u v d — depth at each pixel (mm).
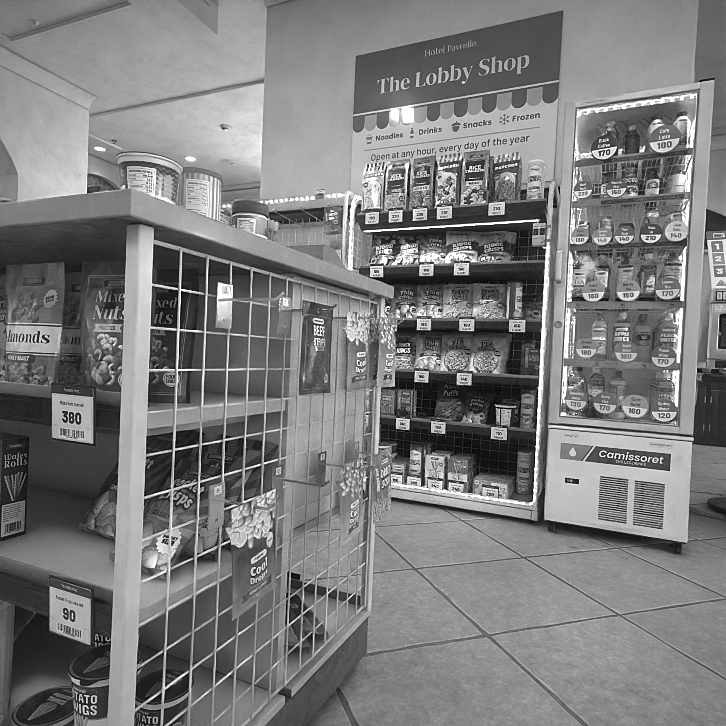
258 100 5263
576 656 1342
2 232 697
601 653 1362
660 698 1191
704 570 1960
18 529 890
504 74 2991
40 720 723
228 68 4697
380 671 1239
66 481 1169
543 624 1496
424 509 2571
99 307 722
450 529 2286
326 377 878
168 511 802
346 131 3409
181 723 795
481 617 1519
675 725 1105
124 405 609
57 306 765
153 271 698
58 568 771
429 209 2631
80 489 1151
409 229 2914
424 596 1635
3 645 813
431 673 1240
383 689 1173
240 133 6078
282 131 3610
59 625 675
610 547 2155
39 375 766
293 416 951
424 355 2770
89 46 4467
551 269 2535
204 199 835
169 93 5210
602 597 1689
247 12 3916
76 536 900
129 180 725
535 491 2392
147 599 687
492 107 3018
